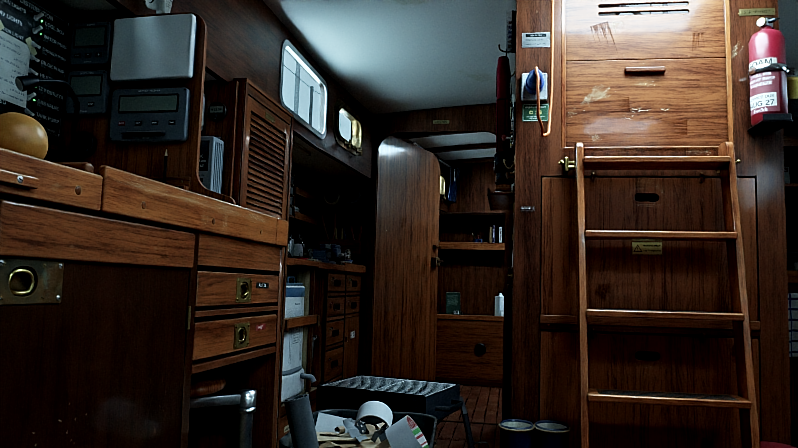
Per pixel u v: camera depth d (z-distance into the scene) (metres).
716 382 2.107
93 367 0.804
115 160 1.554
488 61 3.221
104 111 1.557
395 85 3.526
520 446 2.030
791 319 3.004
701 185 2.178
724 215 2.071
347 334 3.631
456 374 5.263
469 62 3.228
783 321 2.091
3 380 0.658
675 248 2.171
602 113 2.268
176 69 1.517
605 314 1.944
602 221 2.220
